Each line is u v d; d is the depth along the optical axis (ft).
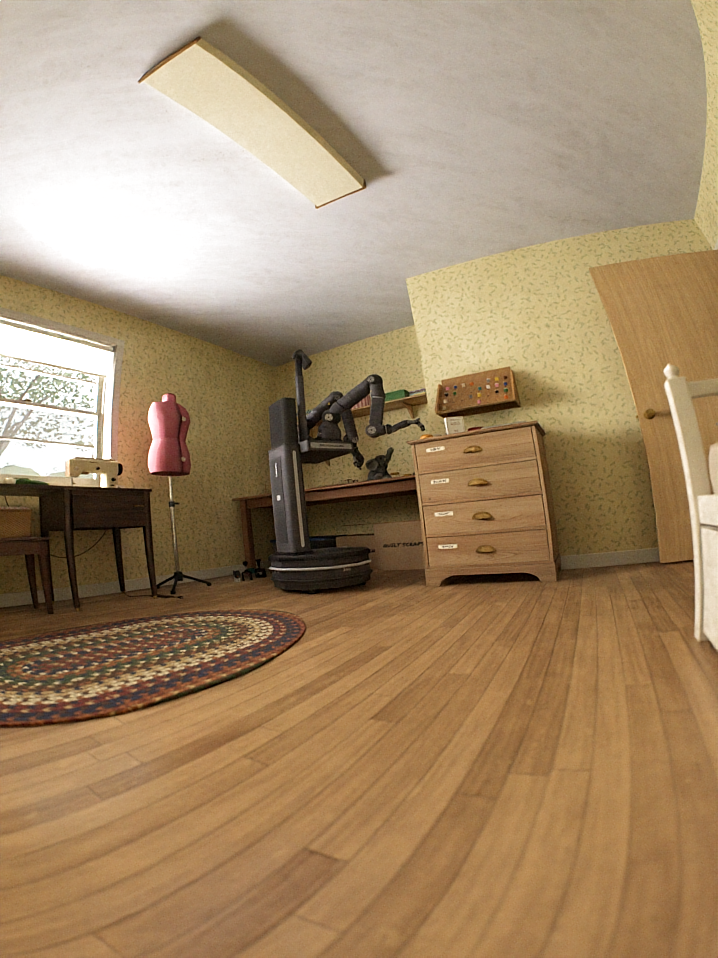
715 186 4.271
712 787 0.942
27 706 2.088
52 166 3.823
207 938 0.506
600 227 6.802
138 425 9.335
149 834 1.049
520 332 7.872
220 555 11.025
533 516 6.378
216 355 11.918
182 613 5.798
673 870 0.579
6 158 3.220
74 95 2.567
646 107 3.213
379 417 7.666
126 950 0.348
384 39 2.601
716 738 1.276
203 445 11.113
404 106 3.938
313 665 3.401
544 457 7.135
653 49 1.896
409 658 3.418
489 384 7.990
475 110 3.965
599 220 6.560
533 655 3.085
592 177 5.259
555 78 3.062
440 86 3.502
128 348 9.200
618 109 3.433
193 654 3.706
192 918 0.595
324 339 12.453
